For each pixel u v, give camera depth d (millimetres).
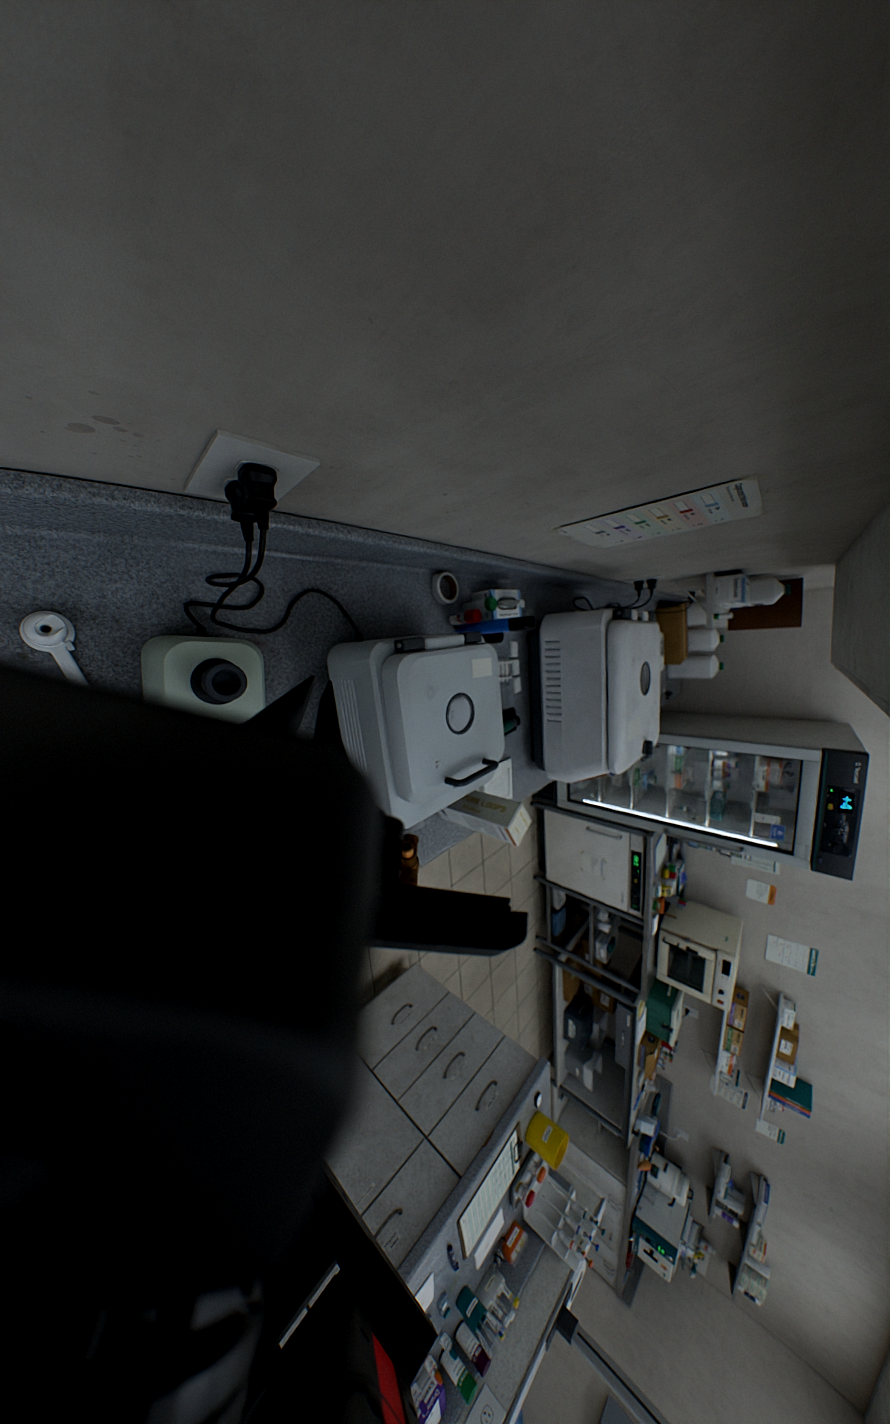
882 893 1957
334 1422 86
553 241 148
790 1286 2519
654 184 125
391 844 102
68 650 364
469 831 884
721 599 1175
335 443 301
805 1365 2472
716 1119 2803
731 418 295
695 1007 2807
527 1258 1148
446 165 117
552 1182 1332
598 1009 3292
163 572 428
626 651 862
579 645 896
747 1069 2591
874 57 85
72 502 303
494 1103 1210
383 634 672
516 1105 1180
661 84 95
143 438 262
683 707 2553
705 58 88
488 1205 1048
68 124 91
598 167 119
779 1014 2230
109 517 345
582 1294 3067
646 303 182
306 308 173
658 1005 2452
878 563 571
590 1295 3055
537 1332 989
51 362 180
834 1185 2256
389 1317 162
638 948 3073
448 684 545
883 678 523
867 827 1971
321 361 210
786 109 99
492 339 204
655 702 1073
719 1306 2865
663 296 177
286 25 79
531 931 2937
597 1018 3206
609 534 643
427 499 439
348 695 539
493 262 157
